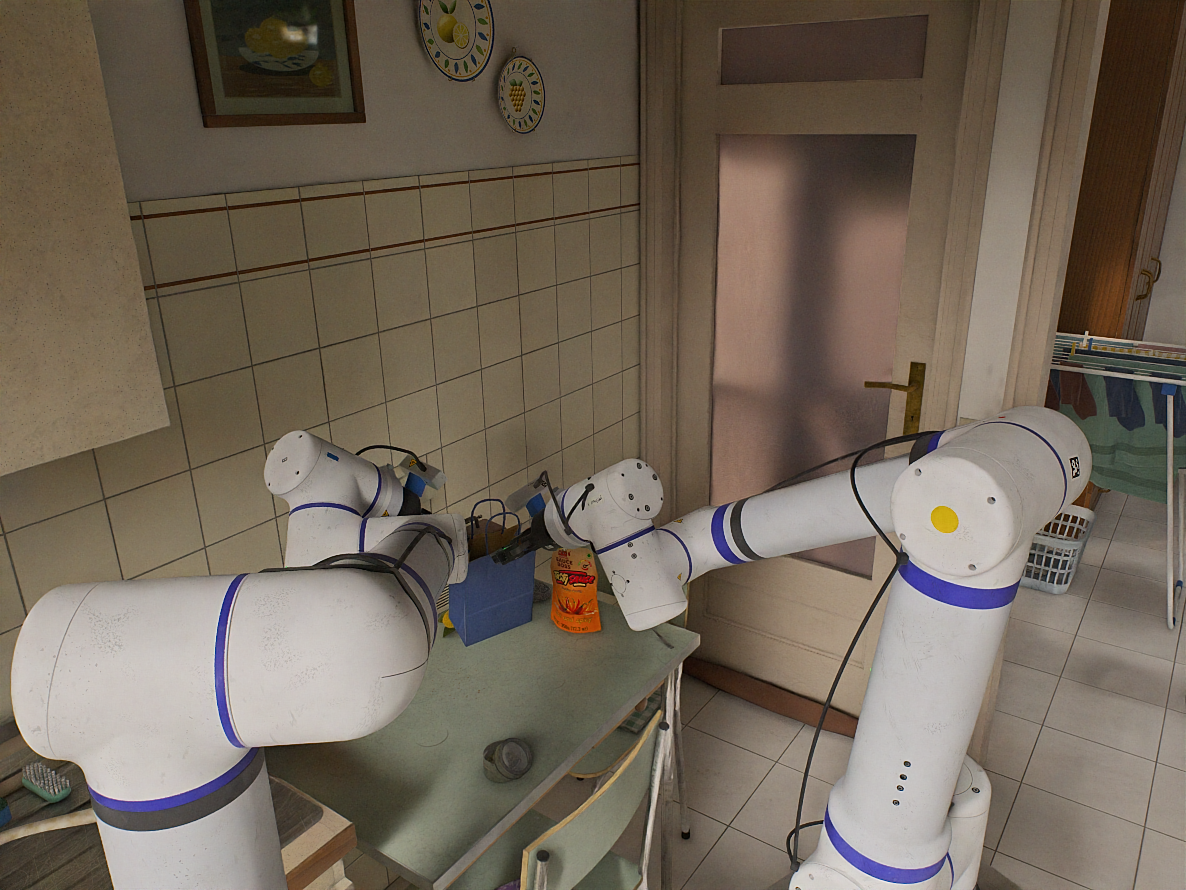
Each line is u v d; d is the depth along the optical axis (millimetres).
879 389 2464
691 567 1432
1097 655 3127
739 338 2663
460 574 1262
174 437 1554
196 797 690
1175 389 2979
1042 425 1019
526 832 1808
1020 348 2121
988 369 2196
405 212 1884
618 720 1694
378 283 1860
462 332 2093
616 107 2430
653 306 2679
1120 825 2395
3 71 957
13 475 1352
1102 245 3458
